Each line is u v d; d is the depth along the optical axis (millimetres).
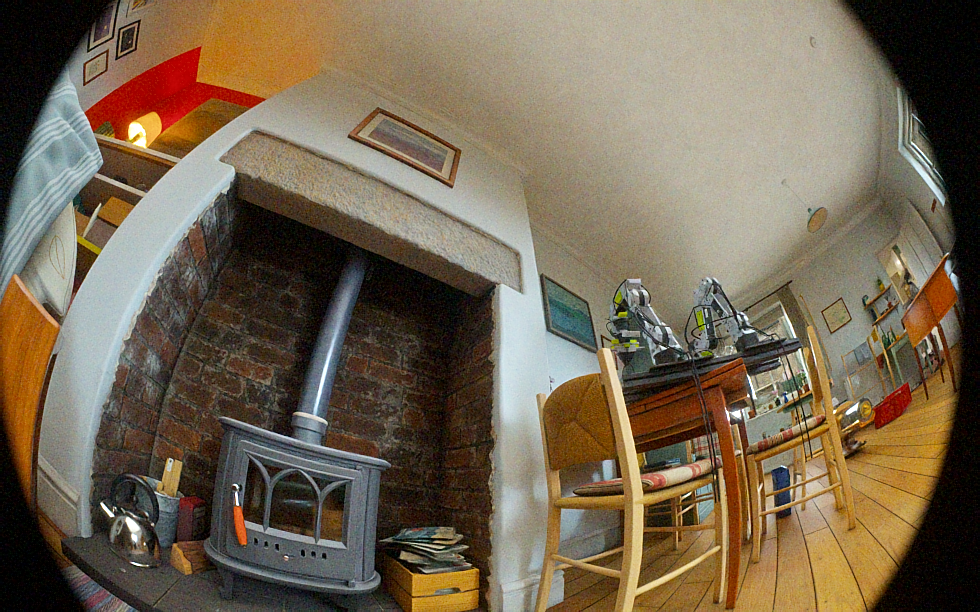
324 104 1107
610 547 1325
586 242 2727
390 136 1277
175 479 467
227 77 1022
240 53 914
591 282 2770
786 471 716
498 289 1242
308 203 885
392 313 1383
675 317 3794
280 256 1124
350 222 976
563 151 1922
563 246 2686
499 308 1181
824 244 1860
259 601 328
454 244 1229
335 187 963
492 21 1100
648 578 701
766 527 587
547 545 699
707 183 1888
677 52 1013
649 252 2749
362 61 1287
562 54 1261
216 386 741
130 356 356
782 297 2498
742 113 1193
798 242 2073
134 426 363
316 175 928
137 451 362
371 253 1248
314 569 420
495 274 1299
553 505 764
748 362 601
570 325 2073
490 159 1881
